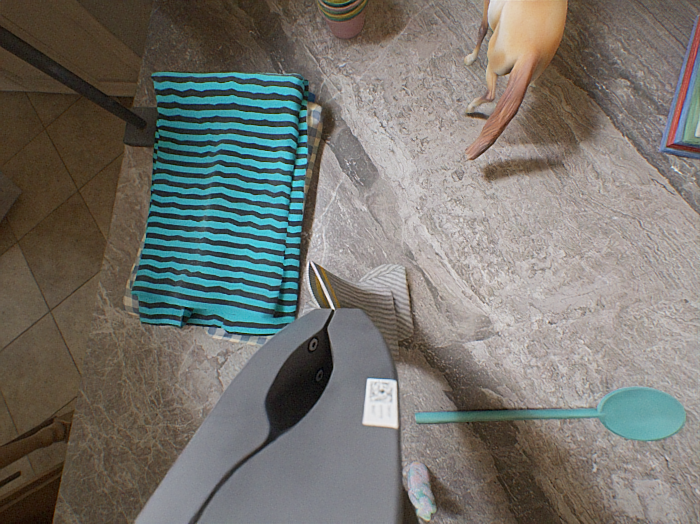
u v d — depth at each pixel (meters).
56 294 1.241
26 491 0.721
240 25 0.372
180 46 0.385
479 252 0.295
